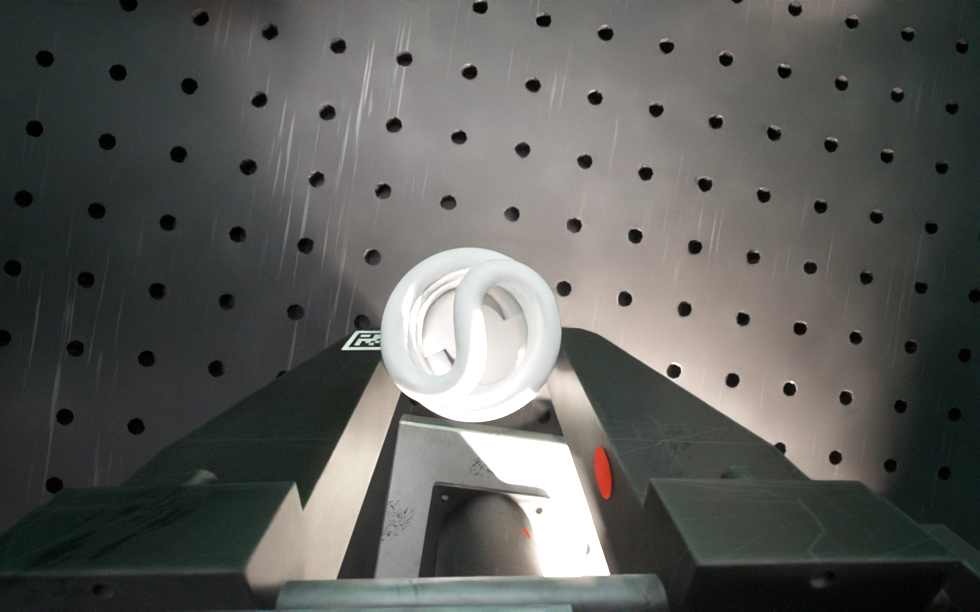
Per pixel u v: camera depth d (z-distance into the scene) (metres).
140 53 0.253
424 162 0.266
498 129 0.269
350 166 0.263
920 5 0.288
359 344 0.109
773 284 0.284
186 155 0.268
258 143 0.259
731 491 0.053
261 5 0.258
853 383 0.290
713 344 0.282
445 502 0.250
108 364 0.256
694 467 0.065
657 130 0.277
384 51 0.263
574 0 0.271
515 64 0.269
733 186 0.281
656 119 0.276
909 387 0.293
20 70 0.249
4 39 0.248
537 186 0.272
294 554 0.053
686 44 0.277
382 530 0.252
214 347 0.260
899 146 0.289
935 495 0.296
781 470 0.065
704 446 0.070
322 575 0.063
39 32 0.249
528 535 0.225
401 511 0.252
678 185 0.278
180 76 0.255
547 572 0.259
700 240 0.280
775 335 0.285
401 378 0.098
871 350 0.290
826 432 0.289
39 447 0.254
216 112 0.257
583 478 0.088
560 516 0.259
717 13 0.278
